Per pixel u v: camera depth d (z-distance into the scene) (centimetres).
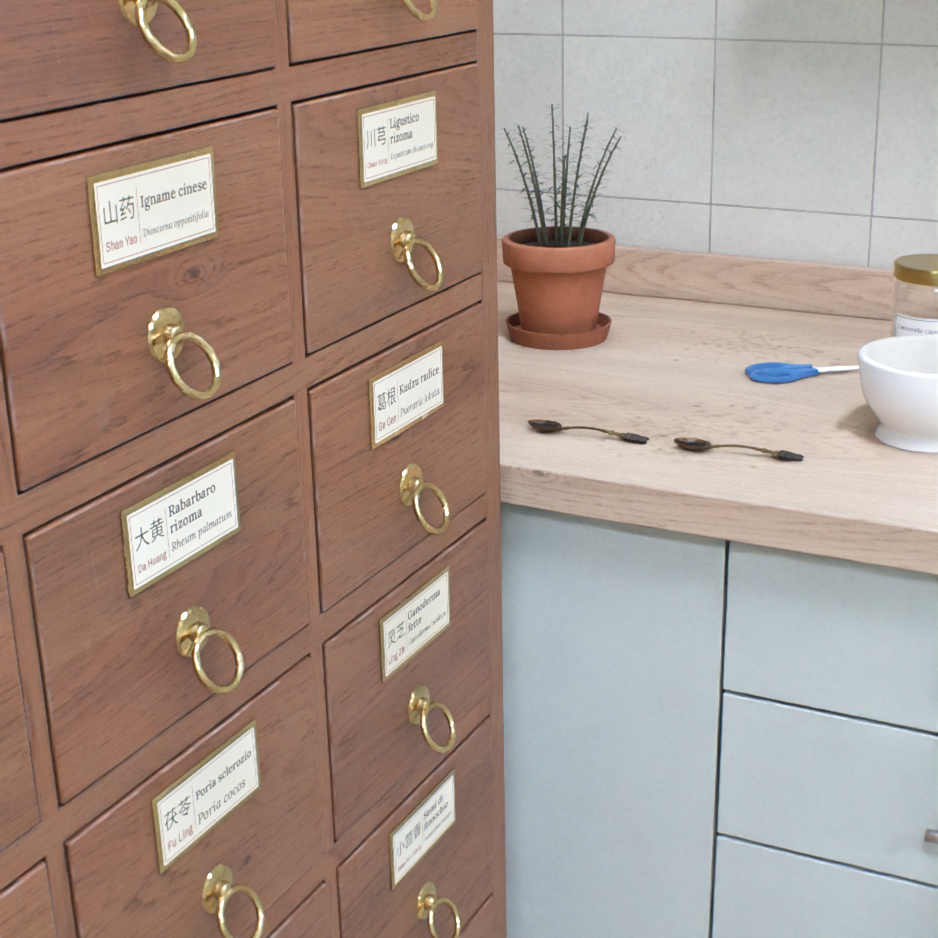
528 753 155.6
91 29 81.5
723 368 170.2
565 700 151.5
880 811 139.5
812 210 189.3
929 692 133.7
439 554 127.6
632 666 146.8
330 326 107.1
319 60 101.9
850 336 181.2
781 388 163.1
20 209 78.8
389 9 108.1
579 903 158.7
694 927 153.1
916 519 128.9
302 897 115.0
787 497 134.2
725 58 188.2
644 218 199.5
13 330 79.6
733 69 188.2
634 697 147.8
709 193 194.5
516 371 170.7
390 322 114.9
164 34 86.9
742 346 178.2
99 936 93.1
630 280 200.9
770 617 138.4
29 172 79.0
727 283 195.1
